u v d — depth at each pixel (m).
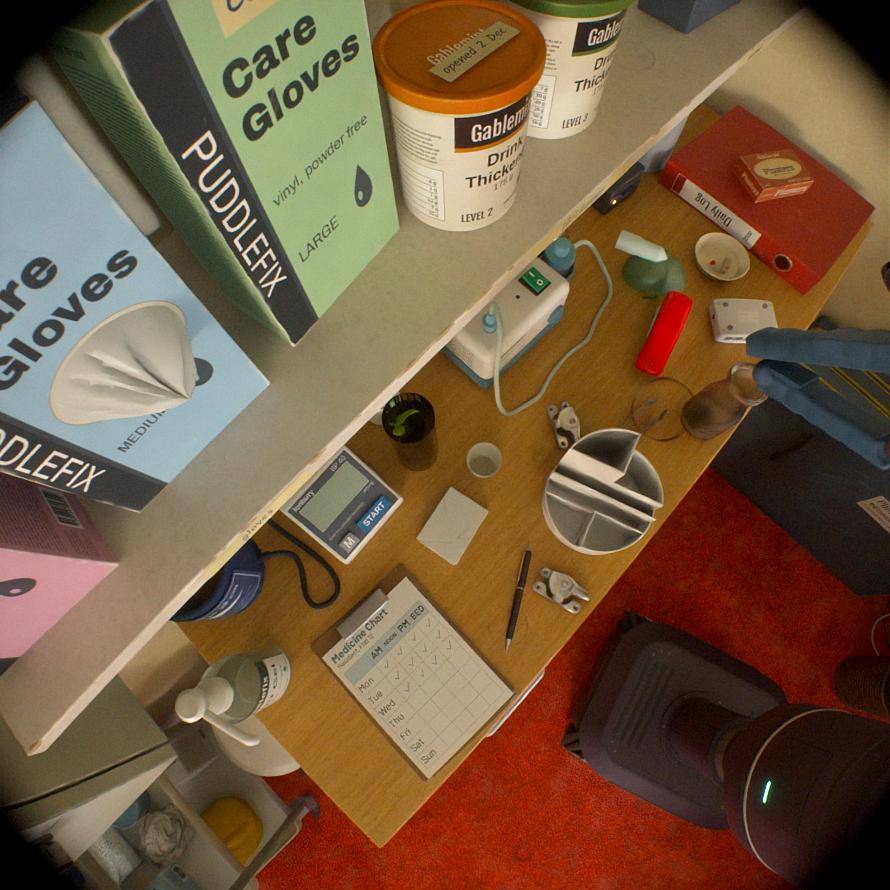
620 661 1.255
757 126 0.818
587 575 0.653
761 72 0.776
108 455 0.249
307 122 0.225
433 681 0.618
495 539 0.669
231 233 0.229
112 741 0.411
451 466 0.699
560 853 1.270
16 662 0.279
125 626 0.285
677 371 0.731
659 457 0.695
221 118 0.186
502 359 0.668
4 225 0.138
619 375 0.731
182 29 0.148
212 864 0.893
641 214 0.811
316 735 0.607
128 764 0.405
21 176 0.133
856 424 0.360
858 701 1.244
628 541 0.658
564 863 1.261
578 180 0.367
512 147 0.297
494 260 0.348
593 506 0.676
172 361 0.215
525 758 1.346
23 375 0.179
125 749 0.417
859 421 0.363
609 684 1.241
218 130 0.188
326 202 0.274
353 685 0.619
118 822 0.863
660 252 0.712
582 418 0.714
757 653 1.401
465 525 0.662
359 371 0.327
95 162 0.294
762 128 0.817
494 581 0.654
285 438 0.315
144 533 0.301
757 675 1.237
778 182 0.735
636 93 0.394
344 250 0.316
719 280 0.763
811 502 1.286
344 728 0.608
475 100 0.247
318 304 0.327
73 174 0.146
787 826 0.587
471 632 0.637
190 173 0.190
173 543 0.298
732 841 1.254
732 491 1.539
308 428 0.317
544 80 0.329
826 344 0.356
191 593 0.302
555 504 0.678
